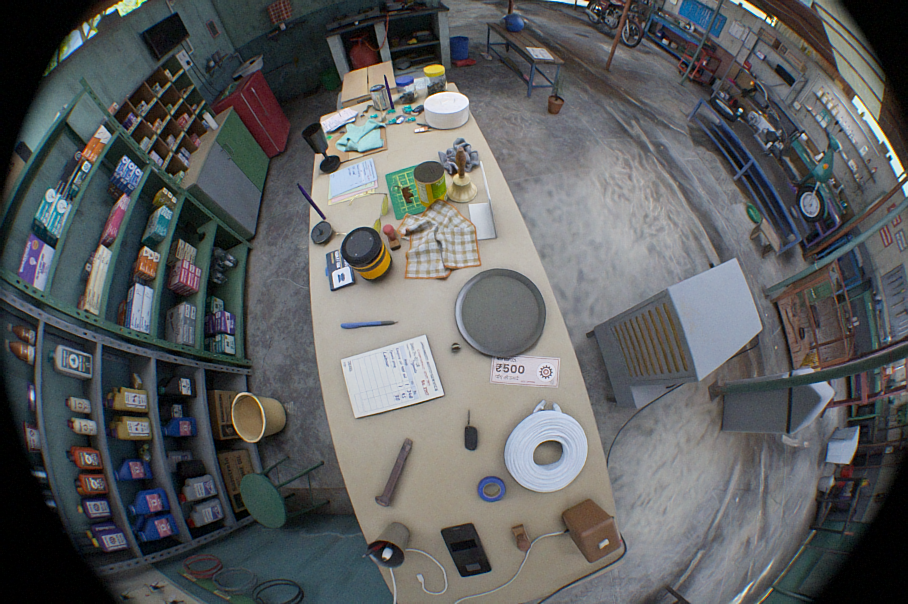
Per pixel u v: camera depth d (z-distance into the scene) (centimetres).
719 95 263.4
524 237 65.9
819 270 103.5
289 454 121.9
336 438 50.0
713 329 67.6
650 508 104.5
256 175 175.0
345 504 112.8
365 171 74.2
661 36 336.2
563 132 205.4
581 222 171.9
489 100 222.4
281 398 134.1
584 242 166.6
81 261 34.1
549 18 355.5
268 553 56.1
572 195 180.0
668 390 102.7
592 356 141.6
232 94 129.5
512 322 58.5
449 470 48.0
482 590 35.8
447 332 58.2
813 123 109.2
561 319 58.7
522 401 52.8
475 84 234.5
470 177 72.9
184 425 75.1
